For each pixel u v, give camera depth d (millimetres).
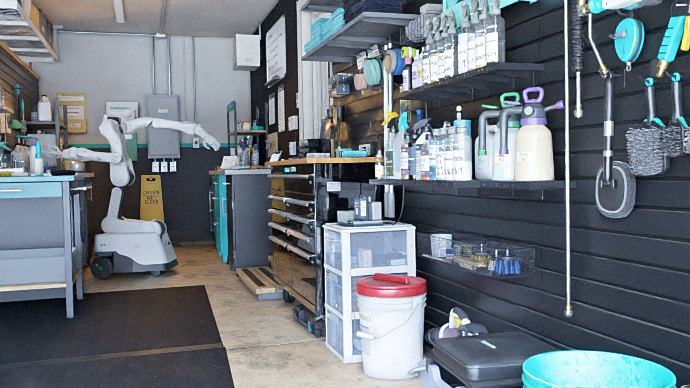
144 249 5516
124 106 7488
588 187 1948
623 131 1800
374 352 2754
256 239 5536
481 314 2594
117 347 3315
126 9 6465
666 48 1567
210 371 2886
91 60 7475
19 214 4592
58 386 2721
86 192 5866
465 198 2696
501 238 2459
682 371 1624
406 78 2924
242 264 5507
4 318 4042
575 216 2011
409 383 2685
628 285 1798
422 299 2785
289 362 3012
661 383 1419
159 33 7590
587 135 1946
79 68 7440
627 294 1803
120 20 6777
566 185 1963
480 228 2582
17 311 4243
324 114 5349
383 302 2715
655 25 1677
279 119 6358
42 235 4639
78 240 4590
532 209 2232
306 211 3440
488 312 2543
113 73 7549
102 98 7521
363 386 2659
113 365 3004
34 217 4621
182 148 7800
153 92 7650
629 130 1699
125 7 6386
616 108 1824
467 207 2681
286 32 5973
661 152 1634
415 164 2609
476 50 2218
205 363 3008
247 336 3502
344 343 2973
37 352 3250
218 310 4174
